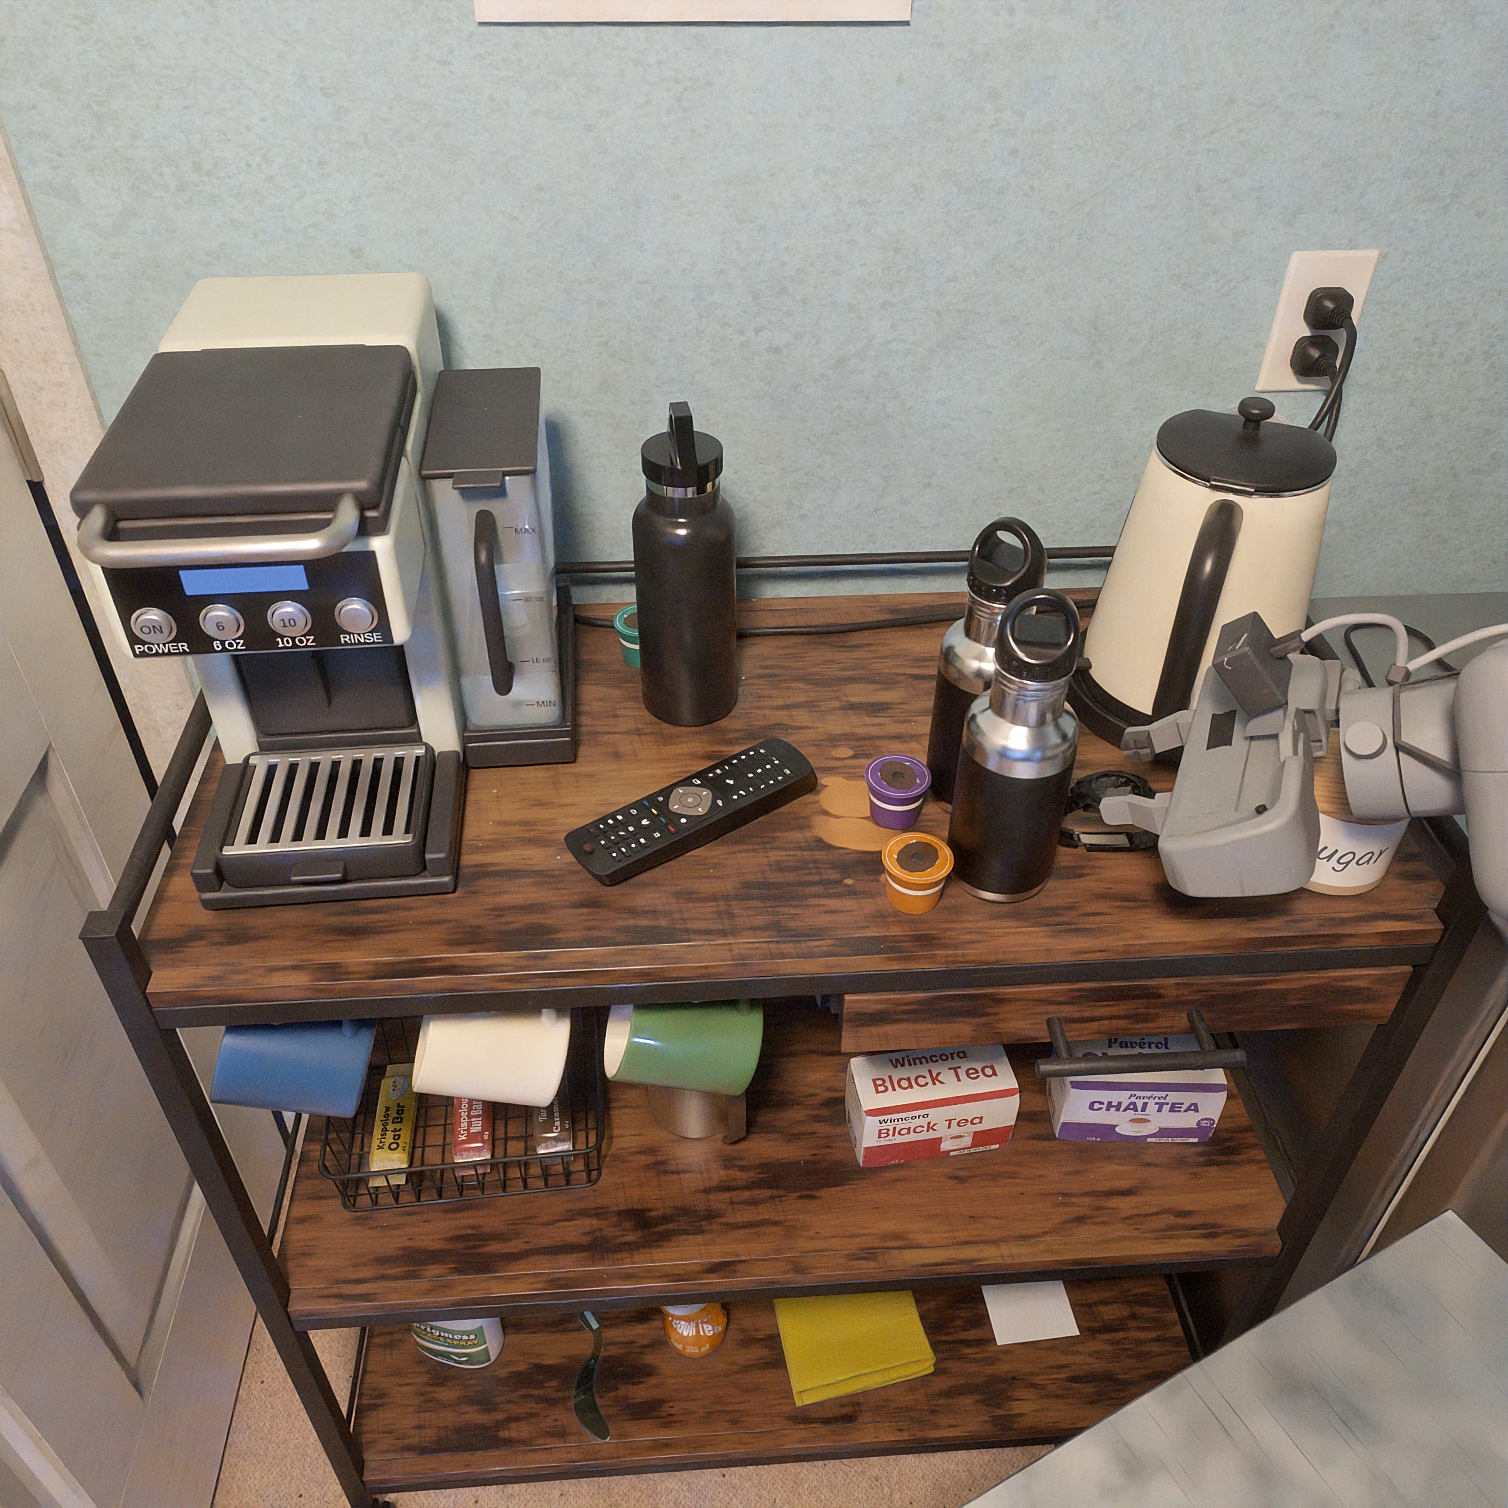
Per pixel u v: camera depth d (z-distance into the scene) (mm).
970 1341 1357
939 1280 1083
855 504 1122
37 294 945
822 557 1099
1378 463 1134
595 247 967
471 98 897
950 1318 1376
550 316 998
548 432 1059
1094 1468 714
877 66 903
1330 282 1021
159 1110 1259
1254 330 1047
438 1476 1257
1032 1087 1207
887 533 1143
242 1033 862
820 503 1119
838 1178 1132
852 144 934
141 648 718
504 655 840
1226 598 888
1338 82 932
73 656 1108
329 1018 815
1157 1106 1128
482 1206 1108
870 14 874
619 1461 1266
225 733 877
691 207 954
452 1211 1105
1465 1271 805
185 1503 1281
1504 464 1144
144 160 908
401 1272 1062
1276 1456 720
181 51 867
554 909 844
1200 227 991
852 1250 1081
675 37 882
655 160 932
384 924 833
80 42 860
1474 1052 915
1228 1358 762
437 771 888
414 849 822
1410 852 893
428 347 878
